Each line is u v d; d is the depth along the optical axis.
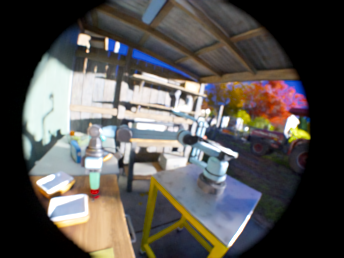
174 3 0.733
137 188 1.745
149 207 0.703
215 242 0.345
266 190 2.132
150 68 1.809
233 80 1.705
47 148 0.889
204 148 0.522
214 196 0.555
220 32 0.959
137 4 0.931
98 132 0.374
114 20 1.230
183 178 0.682
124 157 1.894
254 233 1.158
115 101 1.746
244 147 5.980
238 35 0.948
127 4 0.946
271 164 3.874
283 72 1.094
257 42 0.961
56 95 0.997
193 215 0.429
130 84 1.778
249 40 0.976
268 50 0.999
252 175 2.794
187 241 1.045
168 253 0.903
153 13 0.799
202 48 1.418
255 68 1.412
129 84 1.771
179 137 0.479
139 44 1.665
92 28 1.342
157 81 1.659
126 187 1.714
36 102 0.668
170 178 0.660
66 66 1.124
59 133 1.172
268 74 1.249
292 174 3.168
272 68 1.251
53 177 0.403
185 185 0.616
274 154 5.595
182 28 1.149
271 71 1.214
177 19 1.029
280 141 4.154
